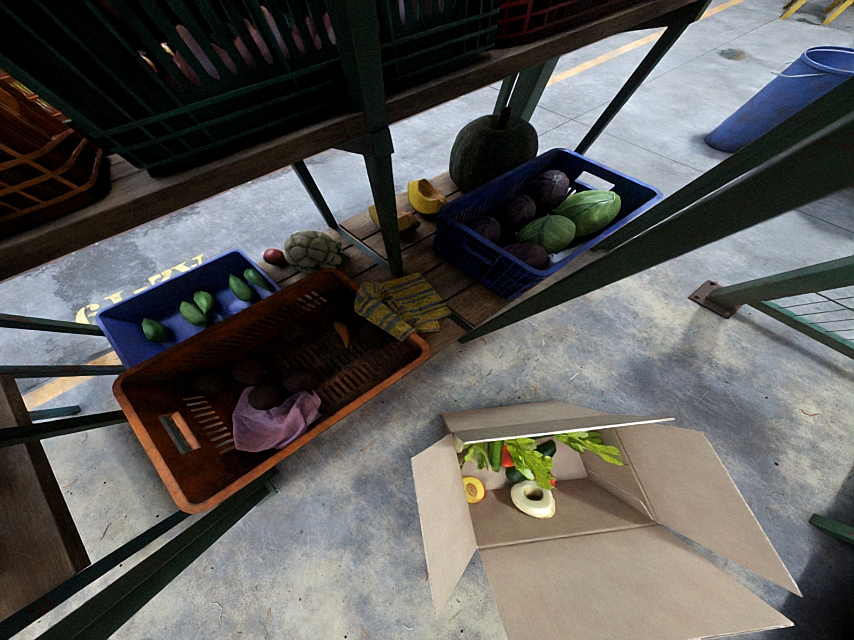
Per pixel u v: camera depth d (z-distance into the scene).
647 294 0.776
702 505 0.350
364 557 0.521
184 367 0.434
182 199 0.191
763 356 0.690
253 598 0.497
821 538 0.525
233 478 0.363
